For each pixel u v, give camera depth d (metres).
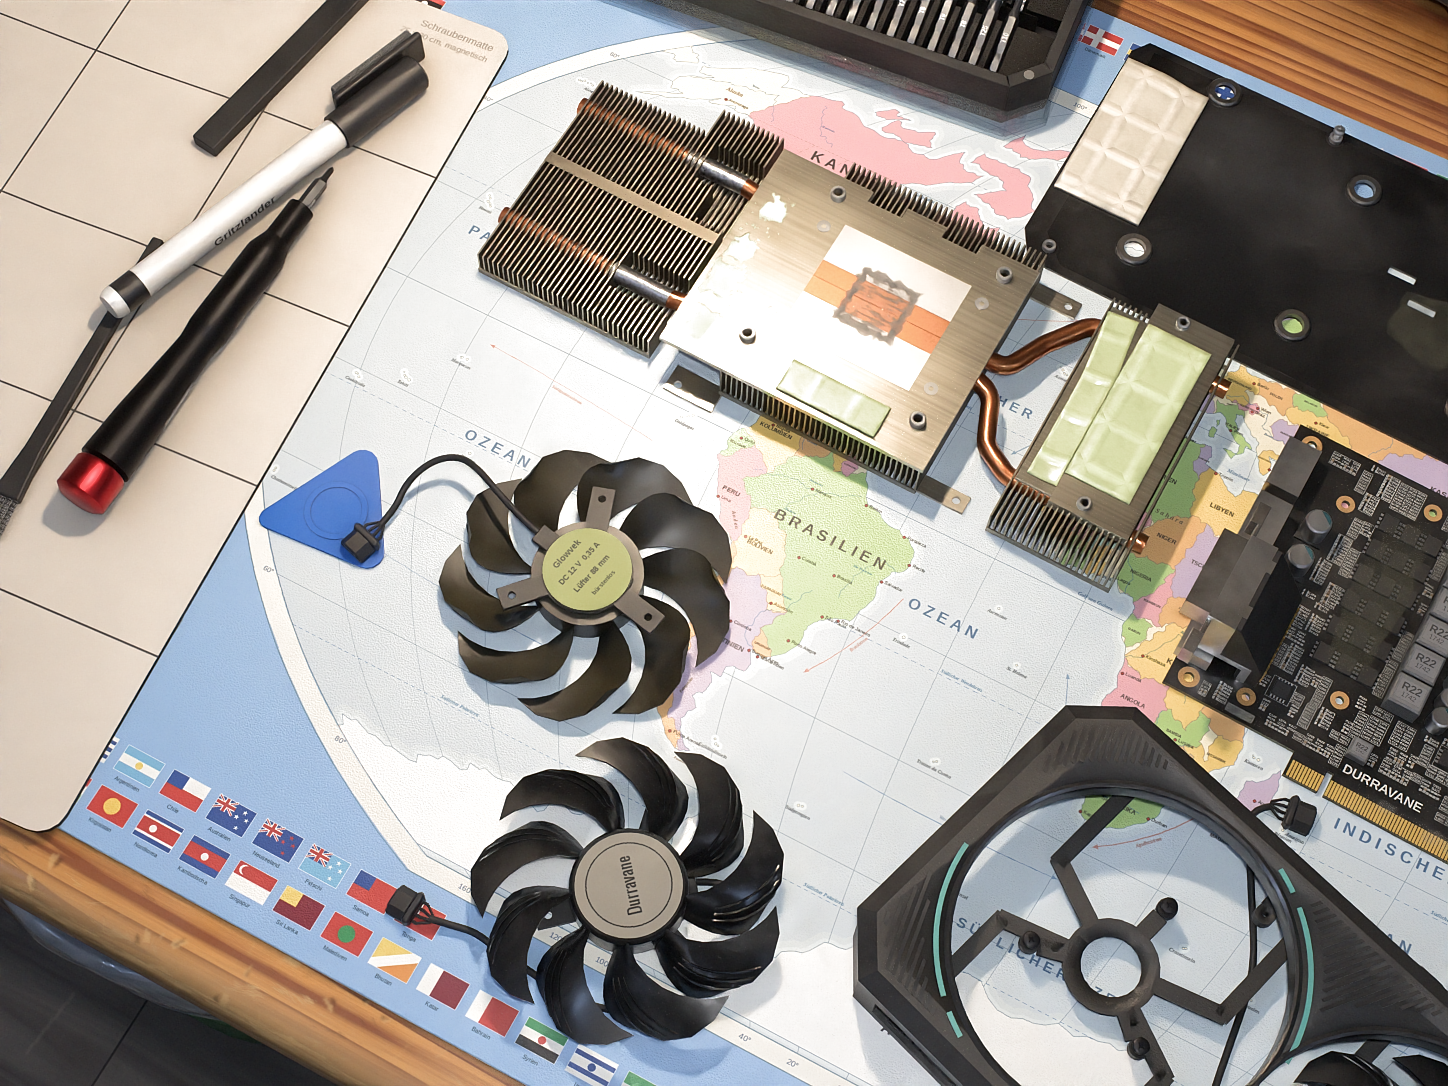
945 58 0.694
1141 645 0.641
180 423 0.662
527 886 0.608
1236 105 0.719
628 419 0.668
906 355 0.659
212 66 0.716
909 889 0.587
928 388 0.654
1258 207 0.703
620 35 0.727
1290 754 0.629
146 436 0.647
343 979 0.597
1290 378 0.678
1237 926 0.608
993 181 0.706
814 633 0.641
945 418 0.650
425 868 0.610
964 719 0.631
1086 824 0.613
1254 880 0.613
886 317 0.664
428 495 0.657
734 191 0.695
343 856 0.611
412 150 0.704
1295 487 0.655
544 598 0.632
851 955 0.602
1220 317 0.686
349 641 0.637
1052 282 0.691
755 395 0.664
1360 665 0.638
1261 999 0.599
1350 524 0.657
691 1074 0.588
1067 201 0.703
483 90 0.714
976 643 0.641
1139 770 0.602
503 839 0.605
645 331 0.672
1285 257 0.696
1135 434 0.647
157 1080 1.312
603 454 0.663
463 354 0.676
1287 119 0.717
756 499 0.658
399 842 0.613
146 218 0.691
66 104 0.711
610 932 0.590
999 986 0.599
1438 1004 0.578
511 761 0.623
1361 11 0.739
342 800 0.617
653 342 0.672
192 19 0.725
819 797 0.620
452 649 0.636
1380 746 0.628
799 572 0.649
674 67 0.722
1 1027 1.323
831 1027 0.594
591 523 0.639
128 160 0.701
